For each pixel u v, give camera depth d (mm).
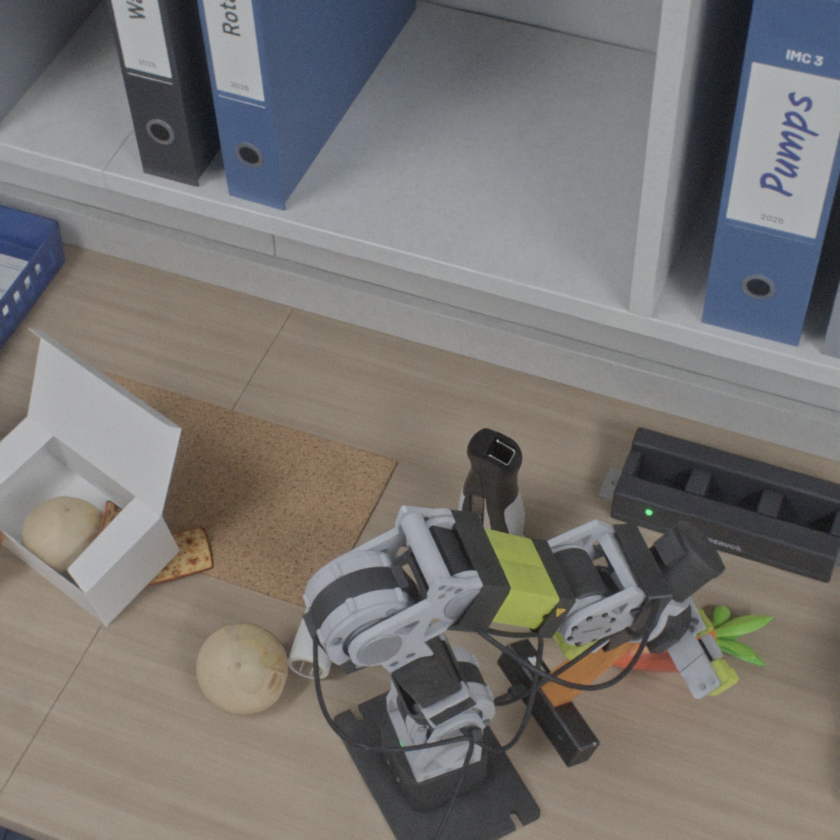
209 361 1860
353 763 1541
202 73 1314
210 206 1356
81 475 1734
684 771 1528
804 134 1079
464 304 1743
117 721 1576
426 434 1786
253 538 1700
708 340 1249
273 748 1553
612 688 1584
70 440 1667
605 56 1453
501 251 1305
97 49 1477
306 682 1597
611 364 1768
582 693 1582
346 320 1888
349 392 1826
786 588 1650
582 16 1457
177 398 1821
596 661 1473
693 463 1682
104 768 1545
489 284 1297
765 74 1053
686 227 1302
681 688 1582
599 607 1334
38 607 1659
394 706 1484
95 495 1727
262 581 1667
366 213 1336
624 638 1410
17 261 1955
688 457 1681
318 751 1550
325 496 1732
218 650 1543
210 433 1789
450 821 1492
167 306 1915
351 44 1377
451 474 1751
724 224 1165
